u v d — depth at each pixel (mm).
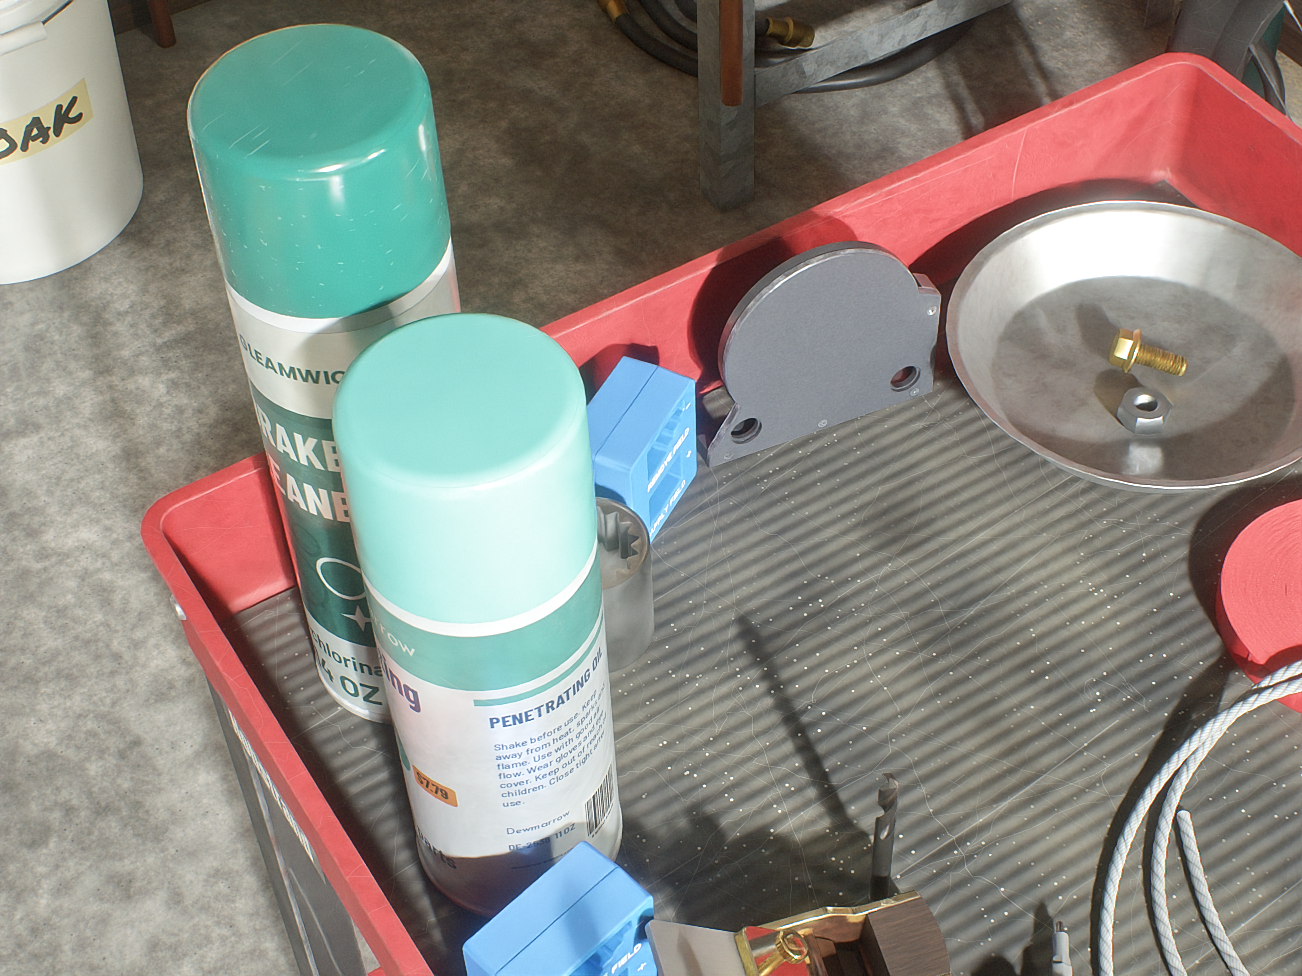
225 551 727
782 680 716
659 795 687
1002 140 813
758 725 704
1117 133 850
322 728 709
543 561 539
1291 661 699
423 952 651
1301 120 2235
